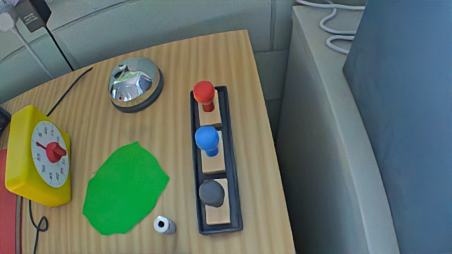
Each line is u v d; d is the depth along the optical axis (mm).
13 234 297
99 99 384
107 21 390
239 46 409
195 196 321
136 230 321
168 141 359
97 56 462
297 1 416
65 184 319
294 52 497
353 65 327
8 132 374
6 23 241
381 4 221
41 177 264
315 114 448
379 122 296
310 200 589
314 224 582
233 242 317
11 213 308
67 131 368
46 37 362
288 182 850
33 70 422
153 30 445
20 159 236
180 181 341
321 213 511
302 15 408
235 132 361
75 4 327
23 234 314
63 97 386
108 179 341
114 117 373
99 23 387
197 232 321
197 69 396
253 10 448
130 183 339
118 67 330
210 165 327
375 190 314
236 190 323
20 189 240
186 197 335
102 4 351
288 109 662
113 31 417
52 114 380
